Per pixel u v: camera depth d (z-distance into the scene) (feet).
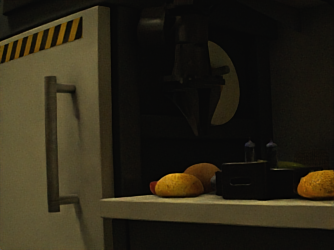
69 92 3.467
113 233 3.107
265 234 2.484
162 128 3.689
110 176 3.396
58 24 3.603
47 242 3.736
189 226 2.768
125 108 3.432
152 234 2.934
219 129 4.092
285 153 4.690
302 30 4.542
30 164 3.840
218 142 4.224
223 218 2.547
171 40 3.384
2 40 4.133
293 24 4.446
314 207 2.248
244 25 4.279
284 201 2.454
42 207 3.758
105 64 3.380
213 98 3.274
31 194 3.842
